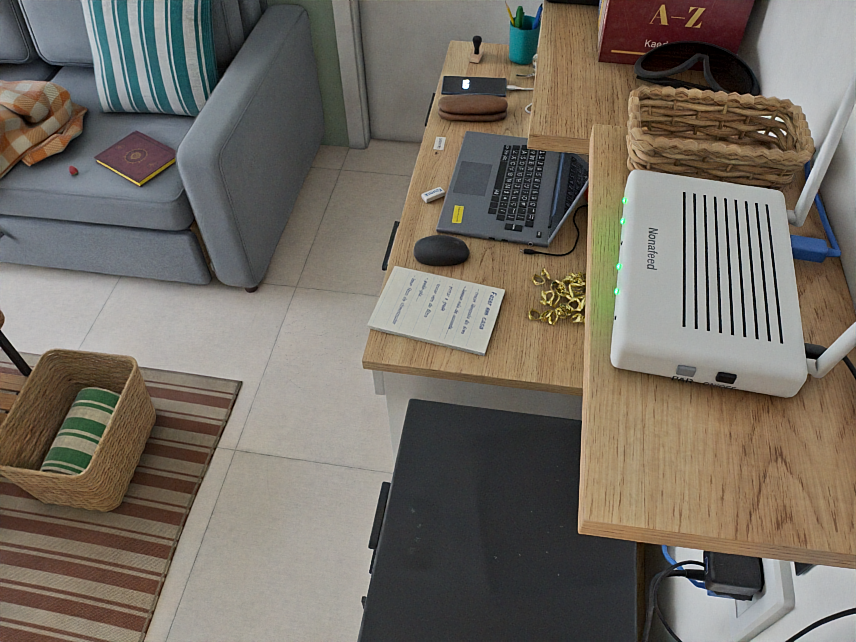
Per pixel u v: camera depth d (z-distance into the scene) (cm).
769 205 53.1
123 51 199.0
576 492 96.6
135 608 163.2
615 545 91.7
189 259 208.1
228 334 216.3
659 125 62.4
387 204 252.8
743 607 62.3
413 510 95.4
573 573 89.5
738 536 40.0
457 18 231.2
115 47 198.8
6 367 208.7
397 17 234.4
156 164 196.4
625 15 81.6
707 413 45.2
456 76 168.3
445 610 86.9
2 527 176.2
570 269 128.7
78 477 159.0
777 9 75.0
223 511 179.5
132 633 159.6
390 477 185.0
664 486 42.1
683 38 82.5
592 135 64.5
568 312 121.0
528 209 136.9
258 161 200.9
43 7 210.1
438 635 85.0
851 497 41.3
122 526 176.3
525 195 139.7
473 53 173.8
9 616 161.9
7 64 237.3
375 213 249.9
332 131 269.8
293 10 224.0
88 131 210.9
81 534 175.0
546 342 118.2
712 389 46.4
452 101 156.2
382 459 188.4
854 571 46.4
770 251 50.0
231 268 209.5
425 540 92.7
